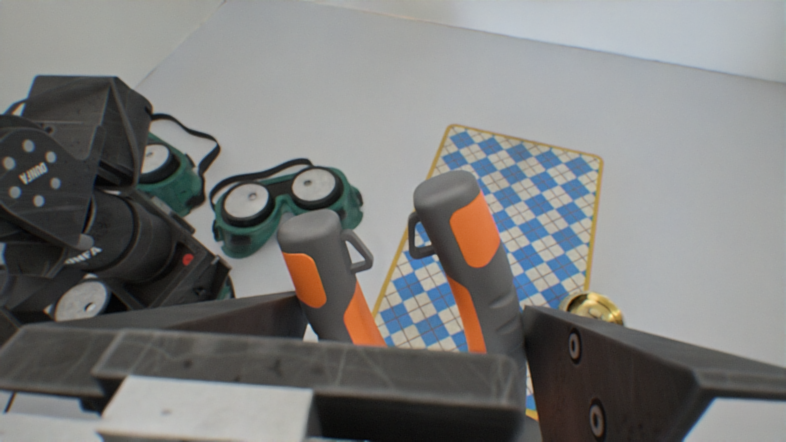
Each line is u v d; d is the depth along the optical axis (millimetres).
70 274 309
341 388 52
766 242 526
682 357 67
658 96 677
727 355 72
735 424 416
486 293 131
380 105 685
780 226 538
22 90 568
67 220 246
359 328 141
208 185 604
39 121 267
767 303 483
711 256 518
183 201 564
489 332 136
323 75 732
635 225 545
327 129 659
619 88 691
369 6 827
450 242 124
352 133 652
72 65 621
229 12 851
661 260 517
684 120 646
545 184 582
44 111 287
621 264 515
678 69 712
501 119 659
